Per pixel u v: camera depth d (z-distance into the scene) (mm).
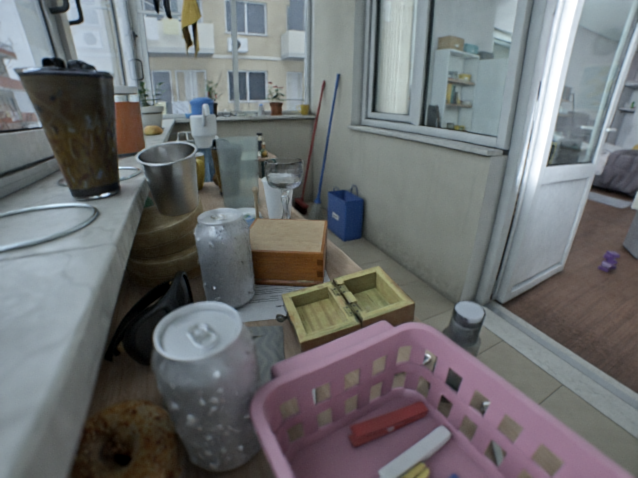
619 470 136
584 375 1187
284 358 314
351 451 217
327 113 2789
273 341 328
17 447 82
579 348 1345
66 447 99
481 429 204
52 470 89
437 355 238
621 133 6428
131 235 281
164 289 367
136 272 400
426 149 1733
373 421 227
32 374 106
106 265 191
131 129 604
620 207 3763
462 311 237
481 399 264
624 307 1650
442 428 224
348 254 2280
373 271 409
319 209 2803
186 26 1329
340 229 2498
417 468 194
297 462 208
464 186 1528
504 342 1411
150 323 283
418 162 1815
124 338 258
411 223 1970
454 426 226
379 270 410
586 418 1005
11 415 91
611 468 137
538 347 1361
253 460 211
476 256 1584
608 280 1950
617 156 4340
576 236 2722
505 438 187
